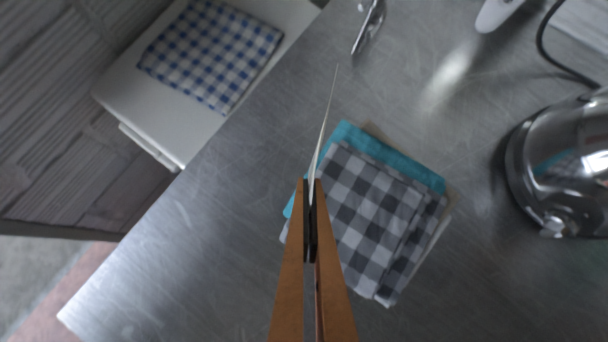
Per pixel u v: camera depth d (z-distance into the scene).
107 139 0.795
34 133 0.619
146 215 0.409
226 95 0.604
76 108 0.662
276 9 0.656
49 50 0.550
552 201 0.338
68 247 1.236
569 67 0.452
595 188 0.309
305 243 0.104
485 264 0.393
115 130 0.793
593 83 0.440
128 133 0.615
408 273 0.384
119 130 0.807
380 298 0.382
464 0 0.478
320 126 0.435
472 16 0.472
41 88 0.577
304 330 0.377
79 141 0.723
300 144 0.429
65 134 0.680
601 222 0.323
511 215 0.406
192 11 0.647
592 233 0.330
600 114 0.306
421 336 0.375
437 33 0.466
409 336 0.375
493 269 0.391
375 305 0.383
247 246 0.399
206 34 0.637
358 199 0.395
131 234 0.403
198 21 0.642
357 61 0.457
